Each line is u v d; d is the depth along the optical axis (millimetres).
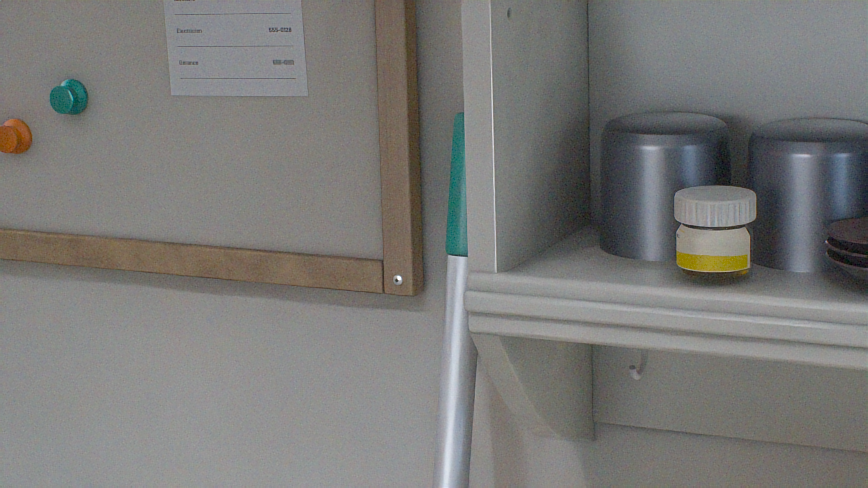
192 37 1391
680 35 1252
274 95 1374
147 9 1402
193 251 1421
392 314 1386
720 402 1293
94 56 1429
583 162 1287
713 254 1133
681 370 1300
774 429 1282
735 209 1128
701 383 1296
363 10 1333
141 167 1432
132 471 1507
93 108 1438
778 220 1168
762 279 1153
